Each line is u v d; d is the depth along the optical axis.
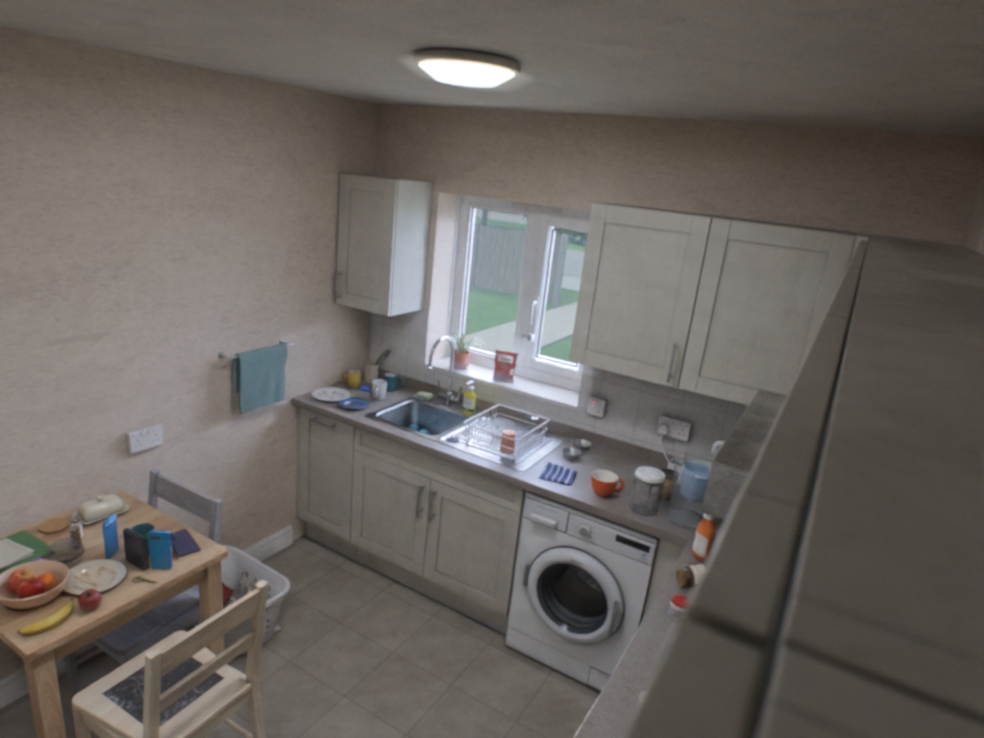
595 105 2.578
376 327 3.860
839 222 2.509
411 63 1.973
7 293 2.176
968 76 1.329
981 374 0.370
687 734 0.106
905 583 0.152
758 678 0.121
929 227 2.360
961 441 0.253
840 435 0.246
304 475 3.621
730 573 0.153
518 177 3.181
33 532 2.354
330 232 3.431
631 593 2.666
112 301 2.501
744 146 2.627
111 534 2.248
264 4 1.355
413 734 2.564
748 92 1.858
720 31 1.198
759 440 1.346
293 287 3.299
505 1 1.147
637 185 2.887
